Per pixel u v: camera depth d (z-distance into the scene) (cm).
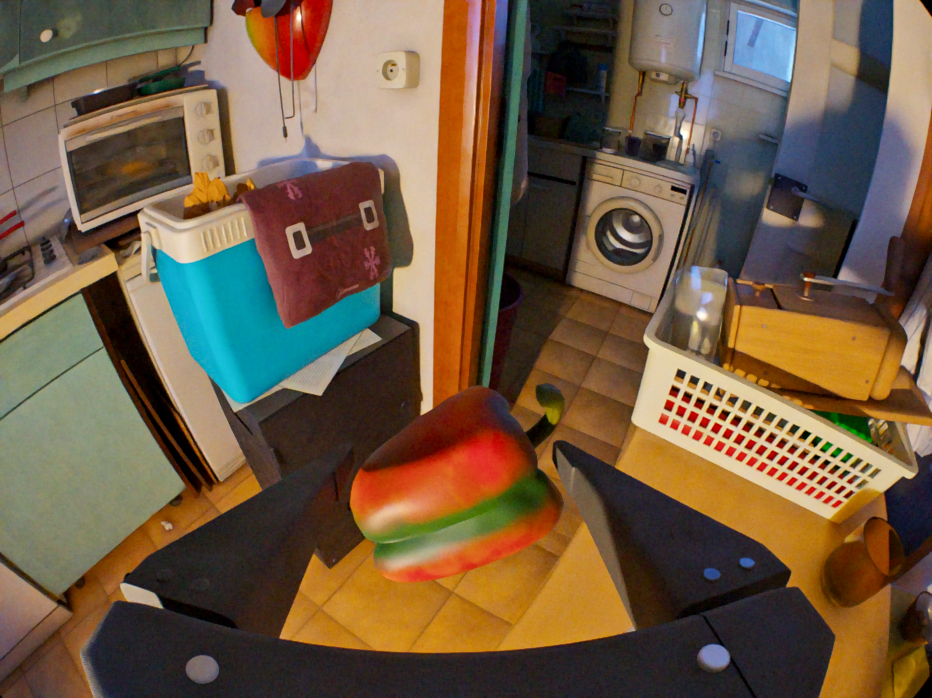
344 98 68.8
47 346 54.7
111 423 74.0
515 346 189.8
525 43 62.1
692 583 6.4
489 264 81.7
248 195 47.8
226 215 46.2
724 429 37.5
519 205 233.9
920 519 33.0
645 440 43.7
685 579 6.6
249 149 92.4
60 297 54.2
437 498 13.5
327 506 12.4
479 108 57.0
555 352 187.4
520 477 13.9
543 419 15.6
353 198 60.7
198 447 108.1
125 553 86.5
